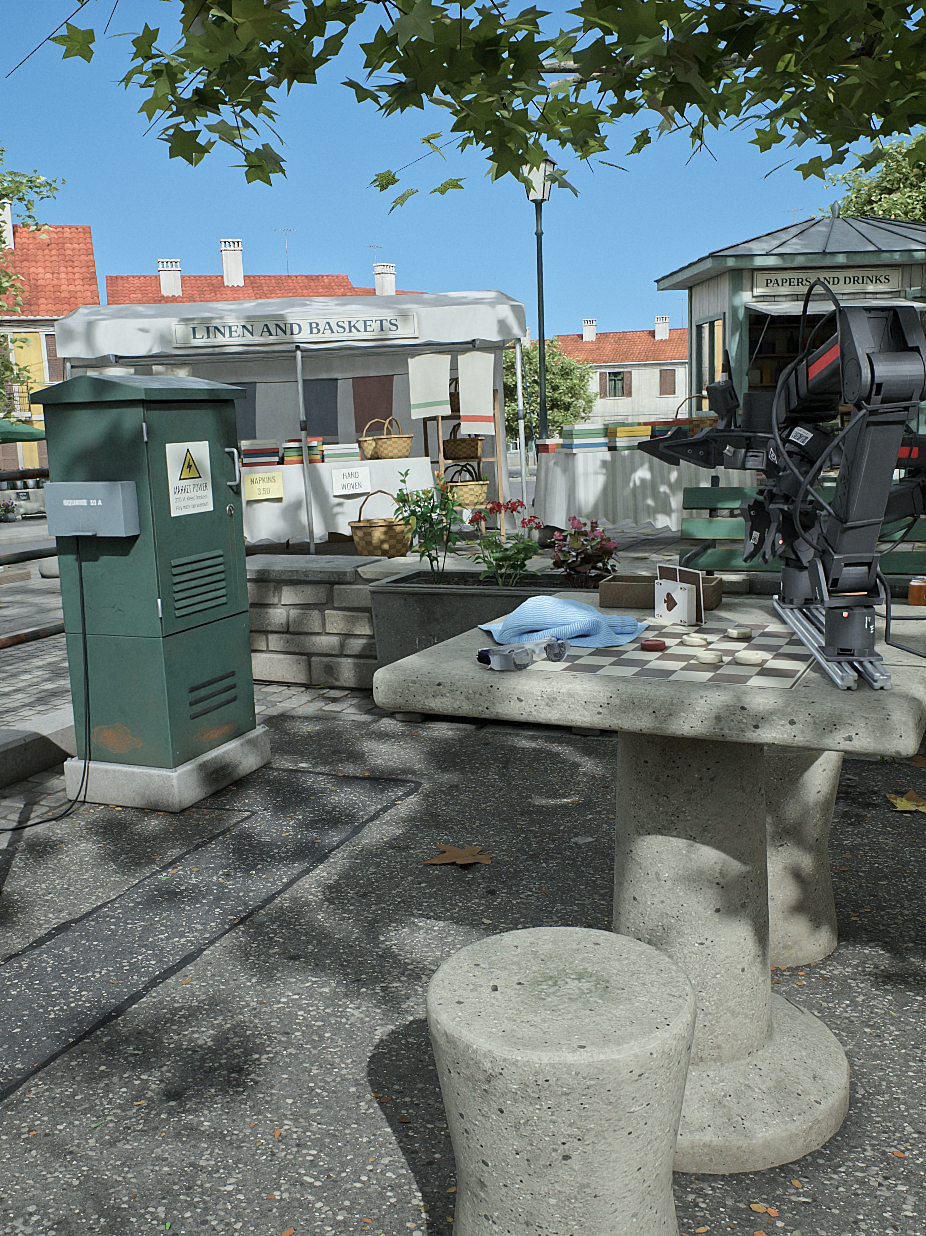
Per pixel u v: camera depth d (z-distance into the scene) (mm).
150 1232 1564
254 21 4107
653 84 4343
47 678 4478
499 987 1308
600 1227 1233
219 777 3402
